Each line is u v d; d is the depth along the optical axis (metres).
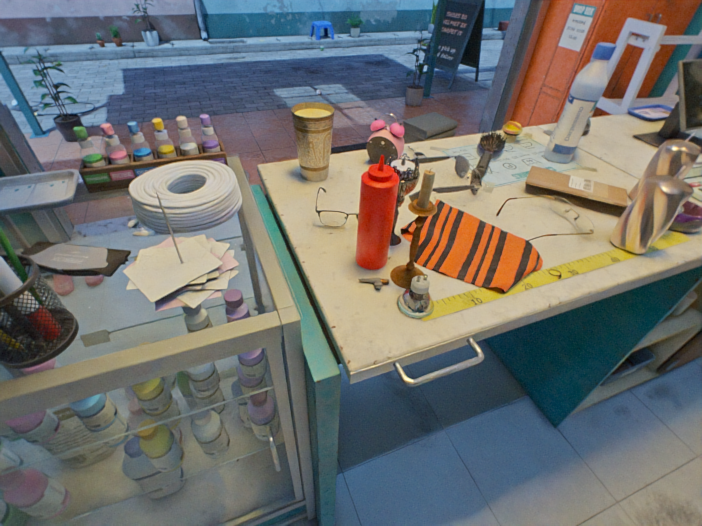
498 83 2.485
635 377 1.405
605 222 0.741
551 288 0.594
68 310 0.436
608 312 1.044
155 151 0.701
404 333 0.517
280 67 4.794
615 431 1.346
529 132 1.079
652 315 0.934
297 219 0.713
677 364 1.401
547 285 0.599
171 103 3.686
